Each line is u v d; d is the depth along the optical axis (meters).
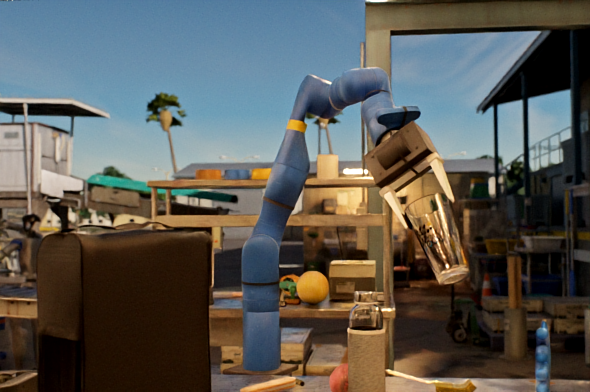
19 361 5.724
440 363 6.295
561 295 9.553
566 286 9.292
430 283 14.545
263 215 1.830
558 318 6.960
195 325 1.181
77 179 14.407
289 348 4.827
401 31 4.020
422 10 4.039
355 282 3.261
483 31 4.030
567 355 6.634
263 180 3.008
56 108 15.091
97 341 1.042
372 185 3.061
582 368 6.043
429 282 14.788
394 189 1.396
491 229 13.089
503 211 13.080
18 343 5.717
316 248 16.070
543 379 1.320
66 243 1.057
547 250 9.062
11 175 14.090
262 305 1.753
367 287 3.255
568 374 5.810
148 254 1.114
